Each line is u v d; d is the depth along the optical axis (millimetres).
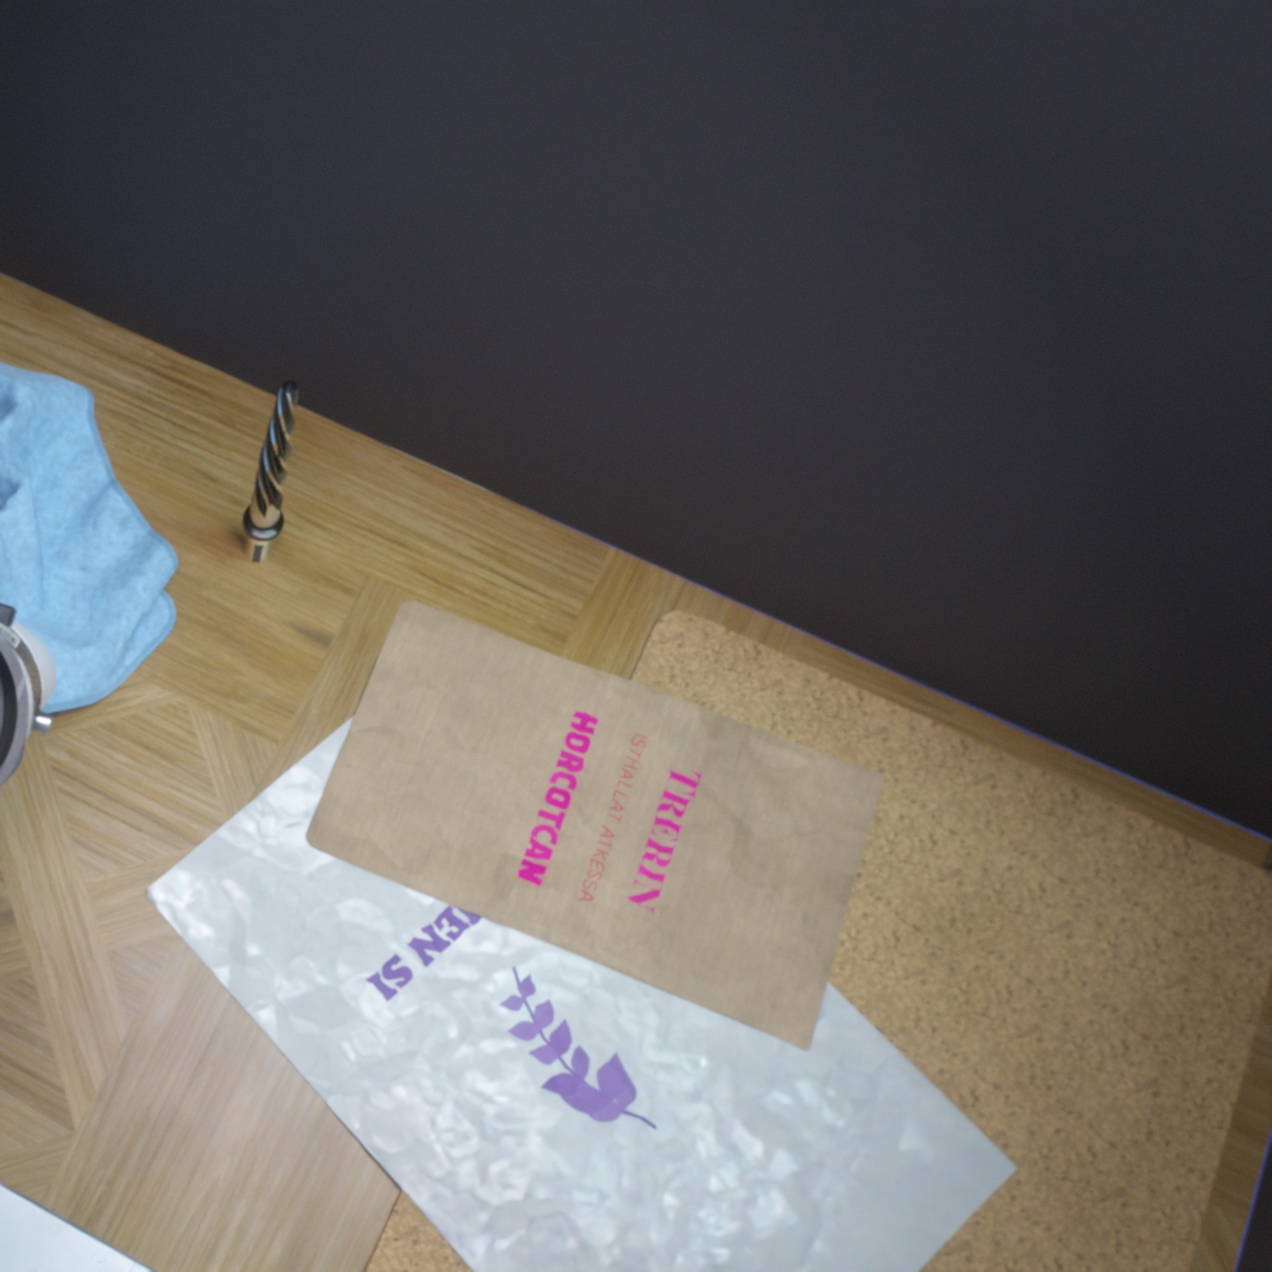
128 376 804
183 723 736
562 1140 660
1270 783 668
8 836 718
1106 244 467
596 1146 659
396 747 727
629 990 682
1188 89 411
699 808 711
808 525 668
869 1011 678
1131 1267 640
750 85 479
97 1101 675
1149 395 510
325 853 711
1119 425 528
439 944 694
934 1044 673
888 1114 662
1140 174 440
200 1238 654
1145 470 541
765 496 665
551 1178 655
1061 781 714
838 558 679
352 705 737
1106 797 715
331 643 749
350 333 712
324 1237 653
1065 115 435
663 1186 653
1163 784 709
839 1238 644
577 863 702
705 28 469
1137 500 556
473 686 737
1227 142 419
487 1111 665
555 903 695
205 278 732
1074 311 495
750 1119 662
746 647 740
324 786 722
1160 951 685
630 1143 659
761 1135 660
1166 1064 668
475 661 741
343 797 718
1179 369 495
